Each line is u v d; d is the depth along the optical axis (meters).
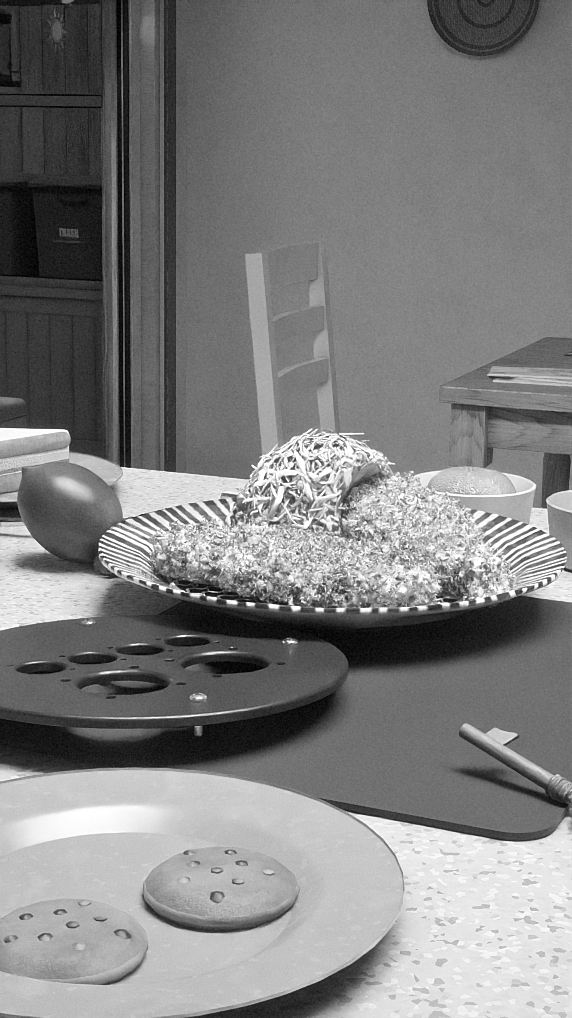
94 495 1.036
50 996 0.514
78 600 0.988
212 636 0.860
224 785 0.677
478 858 0.647
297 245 3.477
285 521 1.002
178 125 5.063
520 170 4.767
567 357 3.335
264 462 1.019
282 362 5.157
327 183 4.988
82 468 1.051
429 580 0.899
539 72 4.693
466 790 0.704
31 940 0.546
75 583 1.024
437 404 4.998
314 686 0.764
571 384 2.957
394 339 5.007
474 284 4.883
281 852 0.628
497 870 0.637
